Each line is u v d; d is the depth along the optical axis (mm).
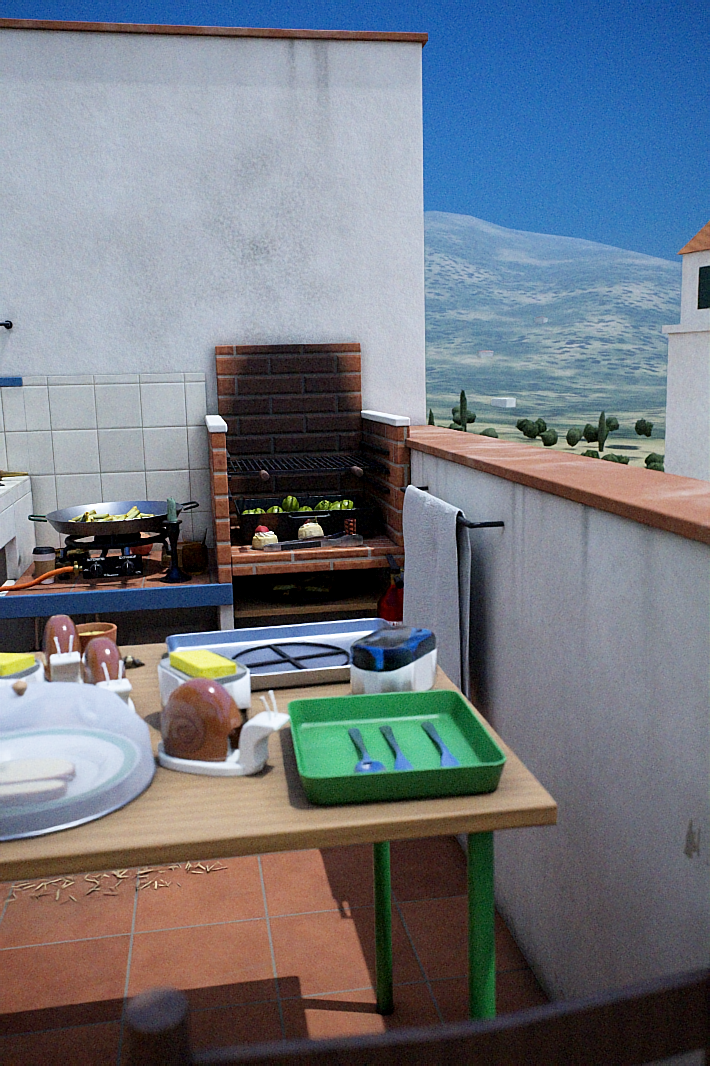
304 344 3398
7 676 1358
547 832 1901
